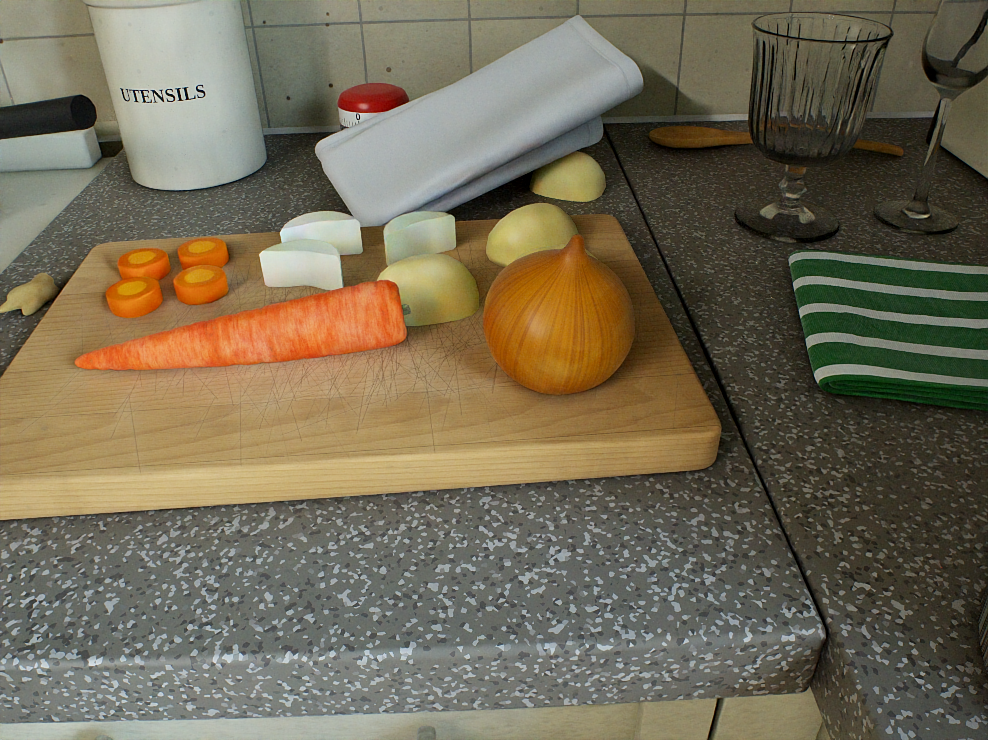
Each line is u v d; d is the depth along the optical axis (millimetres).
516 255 503
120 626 316
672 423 379
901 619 311
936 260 532
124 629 314
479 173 587
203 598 327
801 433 406
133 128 659
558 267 371
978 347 452
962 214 618
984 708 279
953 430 405
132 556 346
